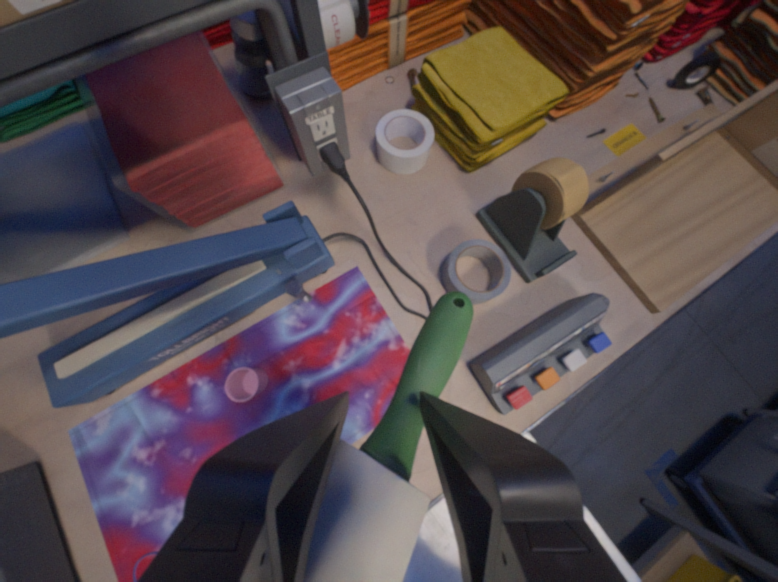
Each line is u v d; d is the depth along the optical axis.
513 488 0.058
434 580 0.405
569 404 1.296
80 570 0.354
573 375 0.439
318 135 0.350
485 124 0.439
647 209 0.501
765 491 0.900
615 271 0.487
